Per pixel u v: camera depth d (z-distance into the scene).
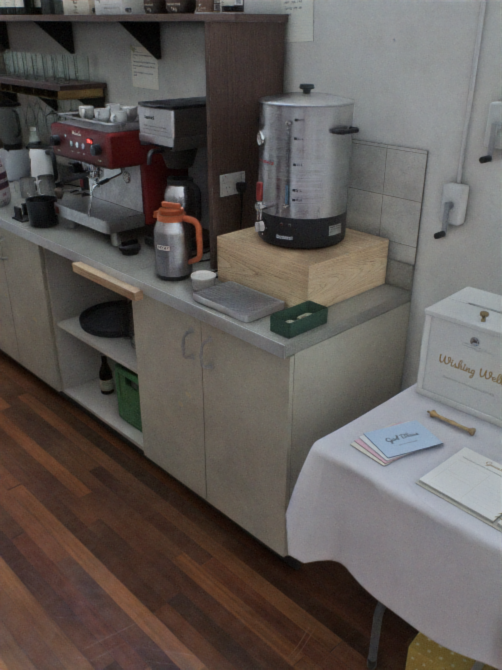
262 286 2.131
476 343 1.725
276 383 1.943
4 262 3.173
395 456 1.615
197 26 2.594
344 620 2.085
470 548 1.391
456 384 1.812
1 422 3.105
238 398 2.105
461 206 1.961
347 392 2.136
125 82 3.045
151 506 2.572
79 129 2.554
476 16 1.800
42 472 2.762
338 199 2.052
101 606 2.130
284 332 1.870
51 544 2.381
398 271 2.219
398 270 2.218
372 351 2.165
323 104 1.893
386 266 2.249
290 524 1.726
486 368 1.731
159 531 2.446
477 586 1.401
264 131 1.997
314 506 1.680
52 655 1.964
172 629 2.050
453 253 2.067
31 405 3.245
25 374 3.530
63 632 2.038
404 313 2.232
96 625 2.062
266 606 2.134
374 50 2.058
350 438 1.700
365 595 2.177
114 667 1.928
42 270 2.898
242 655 1.968
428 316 1.803
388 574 1.573
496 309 1.802
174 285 2.245
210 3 2.297
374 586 1.618
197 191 2.463
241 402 2.100
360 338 2.089
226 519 2.507
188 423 2.375
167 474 2.752
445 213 1.977
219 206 2.309
